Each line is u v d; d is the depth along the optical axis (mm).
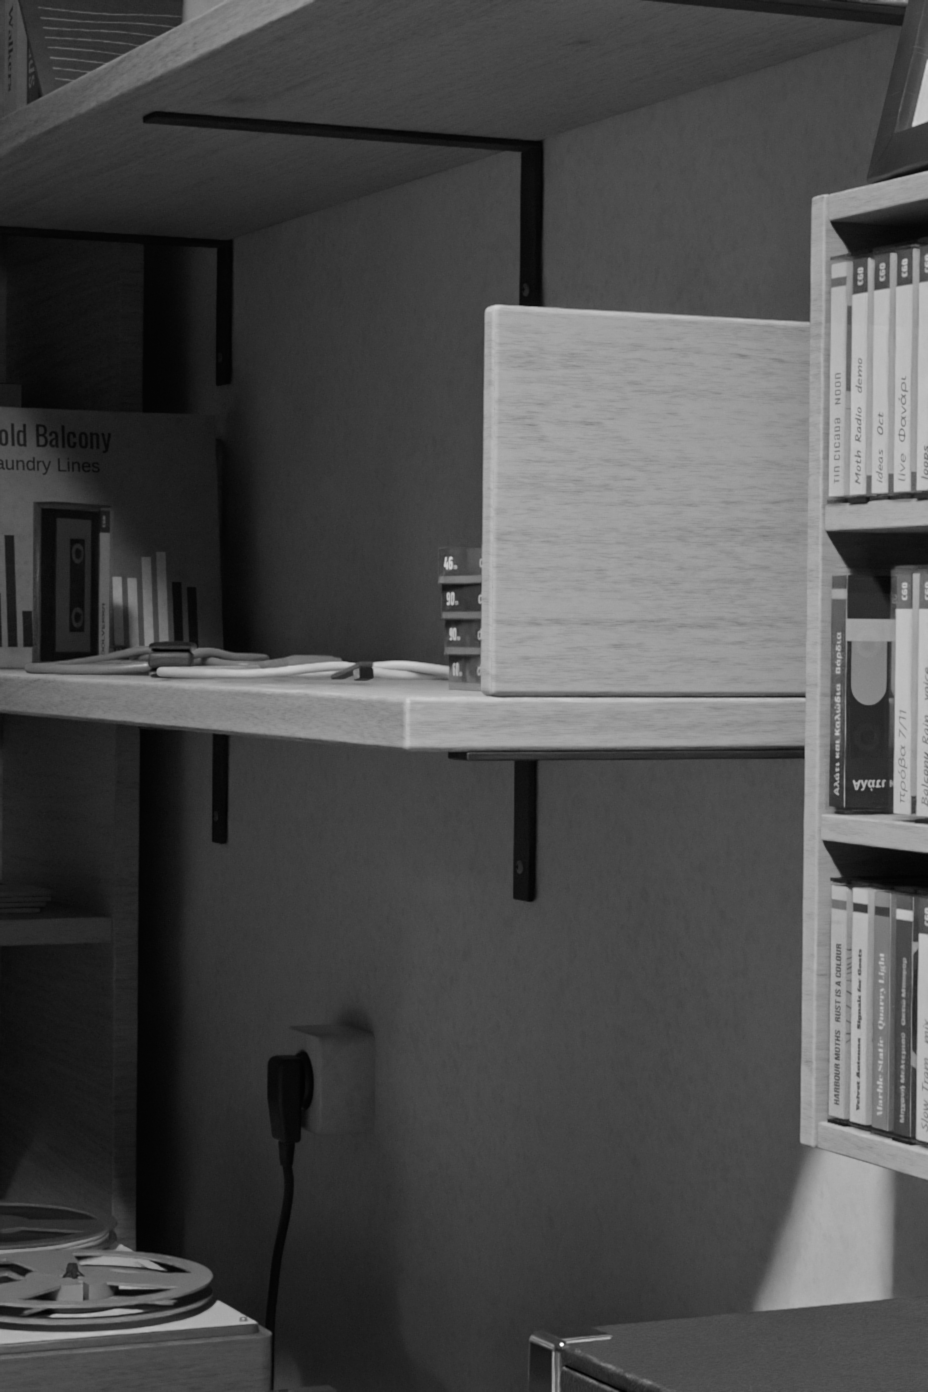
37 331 2639
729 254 1683
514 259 1928
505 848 1938
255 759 2338
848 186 1572
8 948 2715
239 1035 2368
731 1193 1679
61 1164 2573
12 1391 1921
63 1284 2017
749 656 1451
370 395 2137
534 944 1901
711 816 1699
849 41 1571
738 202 1674
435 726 1390
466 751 1399
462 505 1998
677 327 1433
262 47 1595
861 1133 1401
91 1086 2500
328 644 2205
